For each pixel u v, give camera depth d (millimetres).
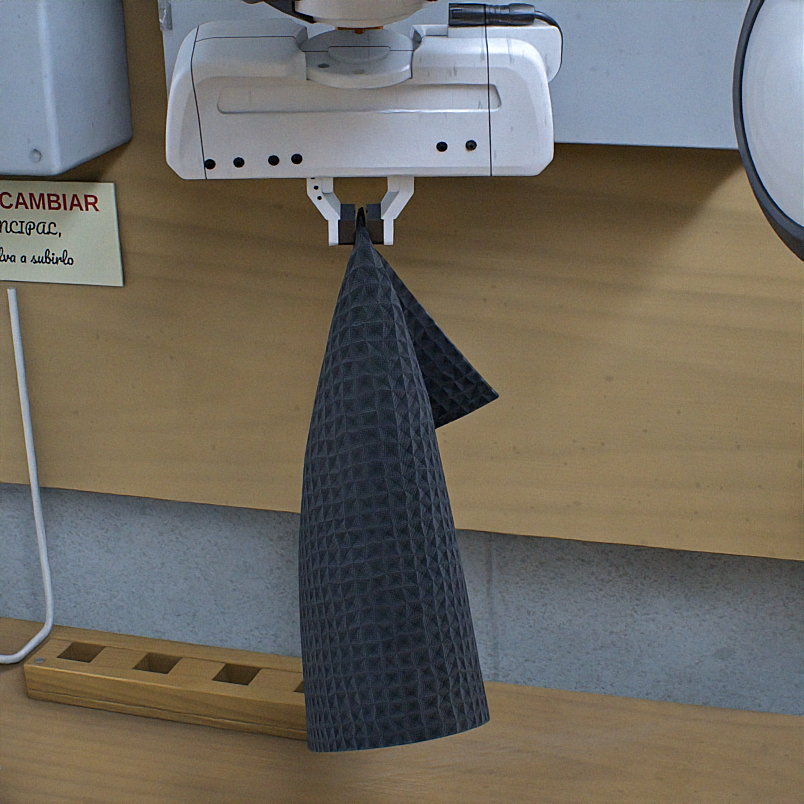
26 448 1353
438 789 1174
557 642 1353
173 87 912
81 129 1171
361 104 928
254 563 1416
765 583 1283
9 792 1187
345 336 987
